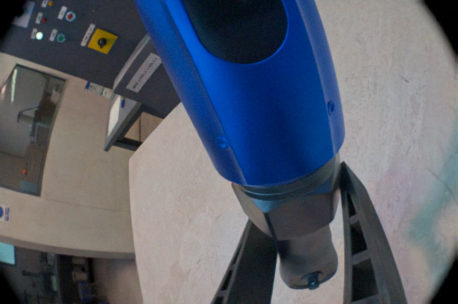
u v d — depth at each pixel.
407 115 0.200
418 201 0.175
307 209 0.062
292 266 0.091
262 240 0.106
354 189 0.065
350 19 0.271
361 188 0.074
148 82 0.721
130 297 2.232
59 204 1.610
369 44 0.246
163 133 0.582
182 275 0.412
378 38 0.235
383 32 0.229
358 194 0.063
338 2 0.289
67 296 2.990
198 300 0.365
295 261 0.088
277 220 0.064
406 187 0.189
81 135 2.112
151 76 0.702
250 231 0.105
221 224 0.372
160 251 0.481
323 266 0.096
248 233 0.103
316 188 0.059
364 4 0.252
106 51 0.623
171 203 0.487
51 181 1.638
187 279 0.399
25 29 0.406
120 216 2.051
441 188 0.155
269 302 0.086
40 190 1.507
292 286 0.108
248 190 0.064
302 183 0.056
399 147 0.204
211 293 0.349
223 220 0.371
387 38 0.224
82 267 3.337
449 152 0.153
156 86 0.747
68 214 1.639
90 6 0.462
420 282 0.142
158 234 0.500
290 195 0.058
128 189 2.279
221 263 0.351
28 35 0.431
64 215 1.603
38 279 2.700
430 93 0.177
